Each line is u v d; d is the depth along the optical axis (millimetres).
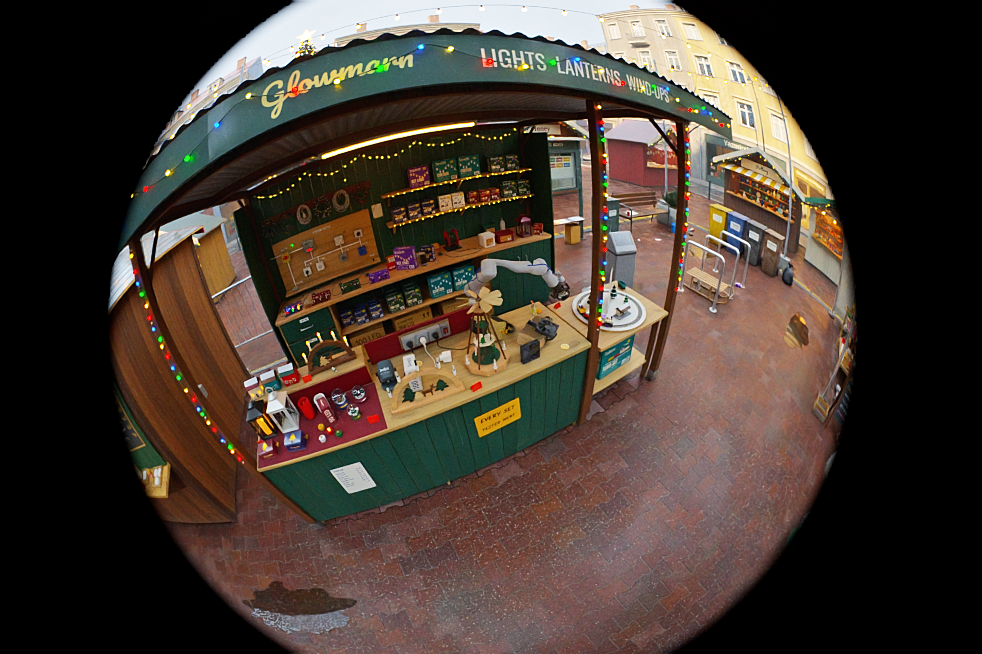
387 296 3161
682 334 3141
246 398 3019
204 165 395
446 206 3171
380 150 2717
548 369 1888
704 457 1852
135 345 958
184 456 1295
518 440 2145
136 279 532
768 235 3778
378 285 2922
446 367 1898
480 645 1018
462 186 3311
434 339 2035
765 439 1707
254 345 4038
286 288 2917
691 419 2198
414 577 1482
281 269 2794
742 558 939
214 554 1160
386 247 3295
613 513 1720
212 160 404
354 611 1184
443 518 1880
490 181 3414
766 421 1852
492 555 1612
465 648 998
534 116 2132
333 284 3101
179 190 552
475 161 3043
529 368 1809
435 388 1760
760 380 2271
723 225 4929
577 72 679
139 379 943
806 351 2299
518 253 3443
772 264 3917
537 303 2372
